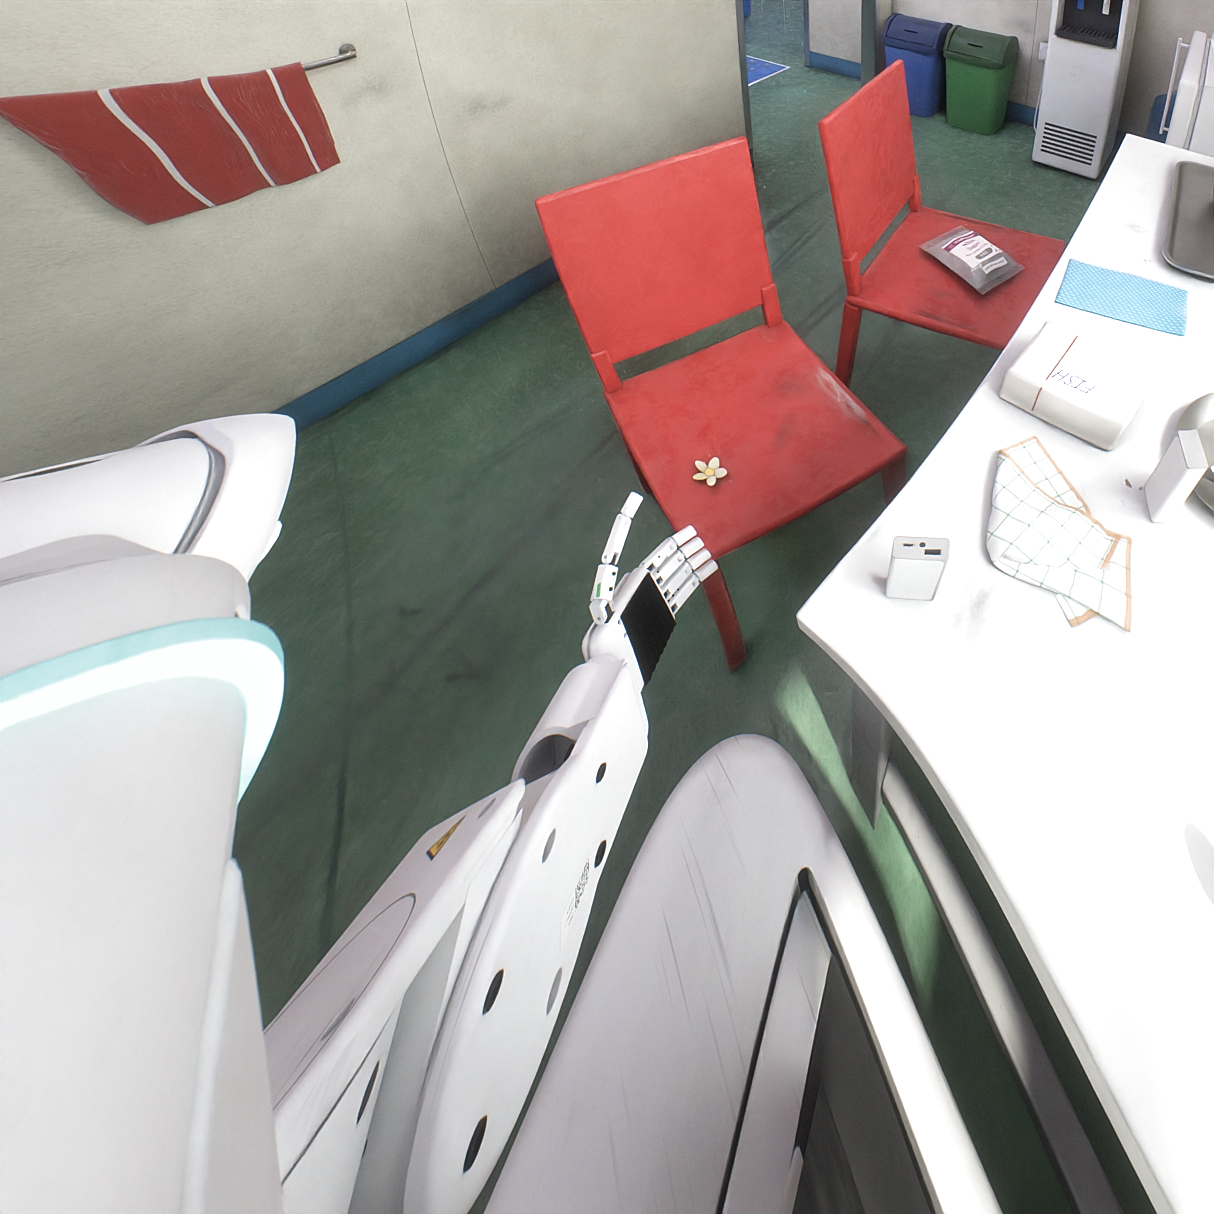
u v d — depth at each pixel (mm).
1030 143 2736
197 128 870
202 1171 60
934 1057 424
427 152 1322
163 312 953
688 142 2189
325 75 1050
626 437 827
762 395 938
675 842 471
